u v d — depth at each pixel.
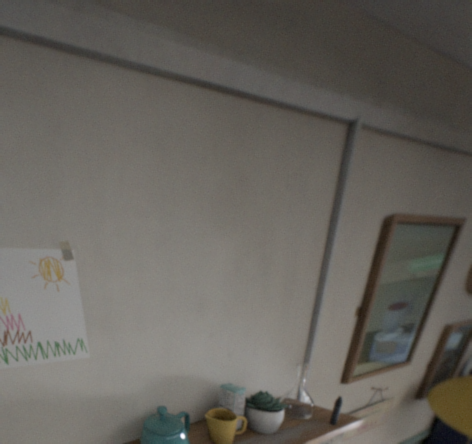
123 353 0.370
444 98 0.441
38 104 0.242
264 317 0.455
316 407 0.472
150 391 0.413
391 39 0.362
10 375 0.318
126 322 0.355
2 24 0.211
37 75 0.235
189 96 0.289
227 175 0.338
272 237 0.401
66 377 0.348
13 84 0.231
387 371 0.674
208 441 0.394
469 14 0.379
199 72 0.276
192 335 0.407
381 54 0.364
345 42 0.338
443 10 0.364
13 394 0.328
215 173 0.331
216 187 0.338
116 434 0.416
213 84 0.289
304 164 0.378
